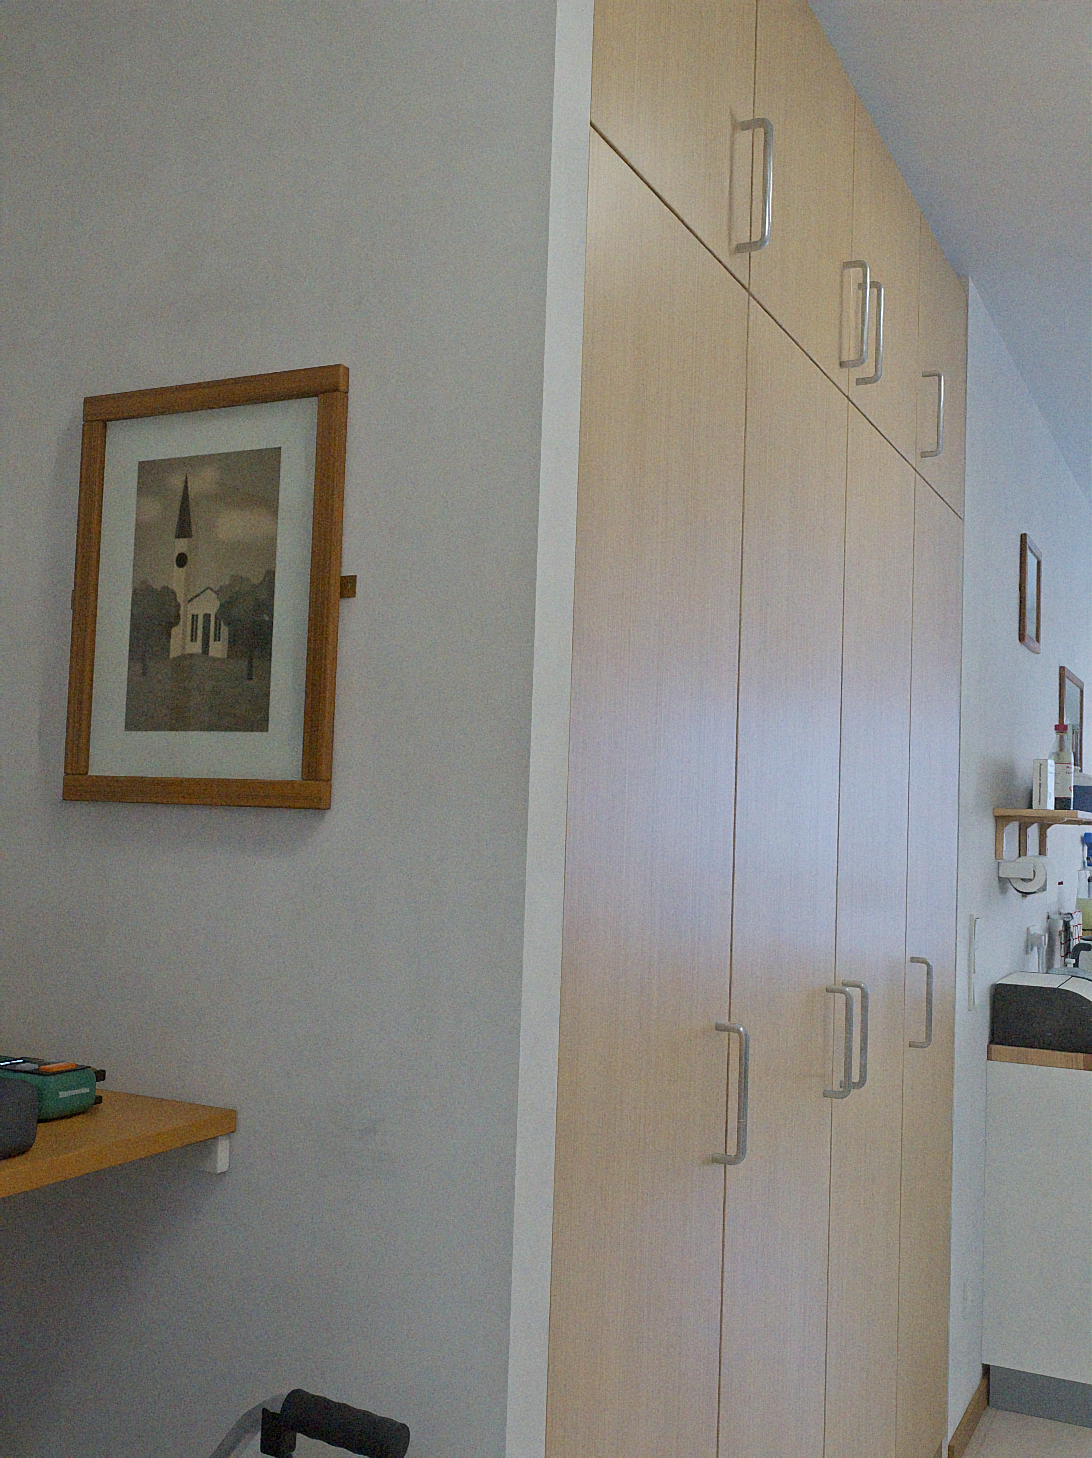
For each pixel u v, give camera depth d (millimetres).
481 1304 1294
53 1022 1545
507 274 1354
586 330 1417
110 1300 1485
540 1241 1333
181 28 1559
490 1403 1284
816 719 2156
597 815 1447
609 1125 1478
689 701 1678
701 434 1708
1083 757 5357
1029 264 3160
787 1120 2035
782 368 1994
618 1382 1503
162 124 1562
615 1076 1491
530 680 1314
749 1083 1883
